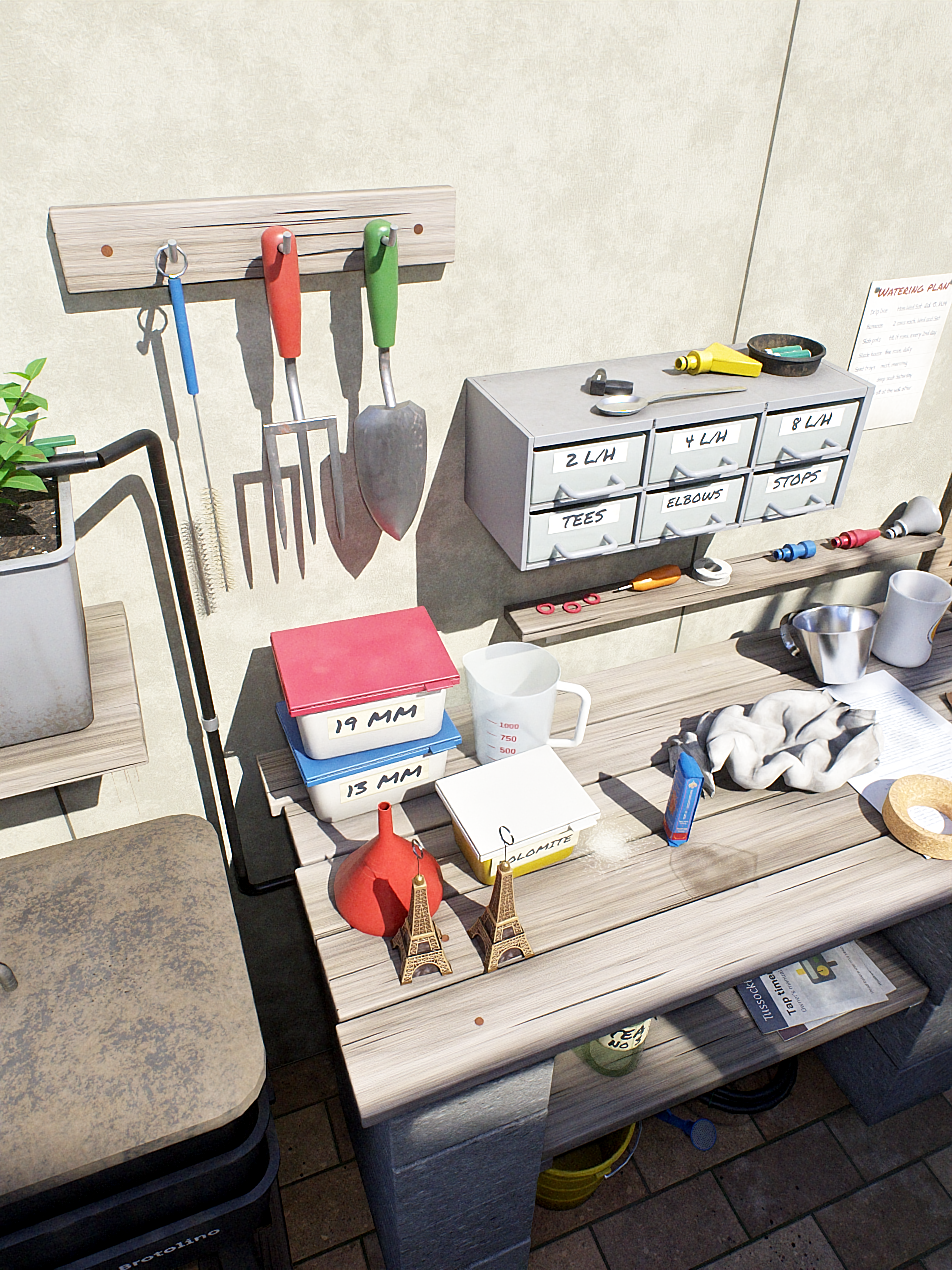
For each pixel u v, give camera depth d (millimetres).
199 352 899
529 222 949
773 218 1054
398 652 1030
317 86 808
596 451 933
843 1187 1513
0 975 933
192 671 1107
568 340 1044
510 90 870
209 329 890
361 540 1091
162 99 771
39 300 822
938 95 1044
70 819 1164
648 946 955
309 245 860
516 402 963
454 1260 1216
